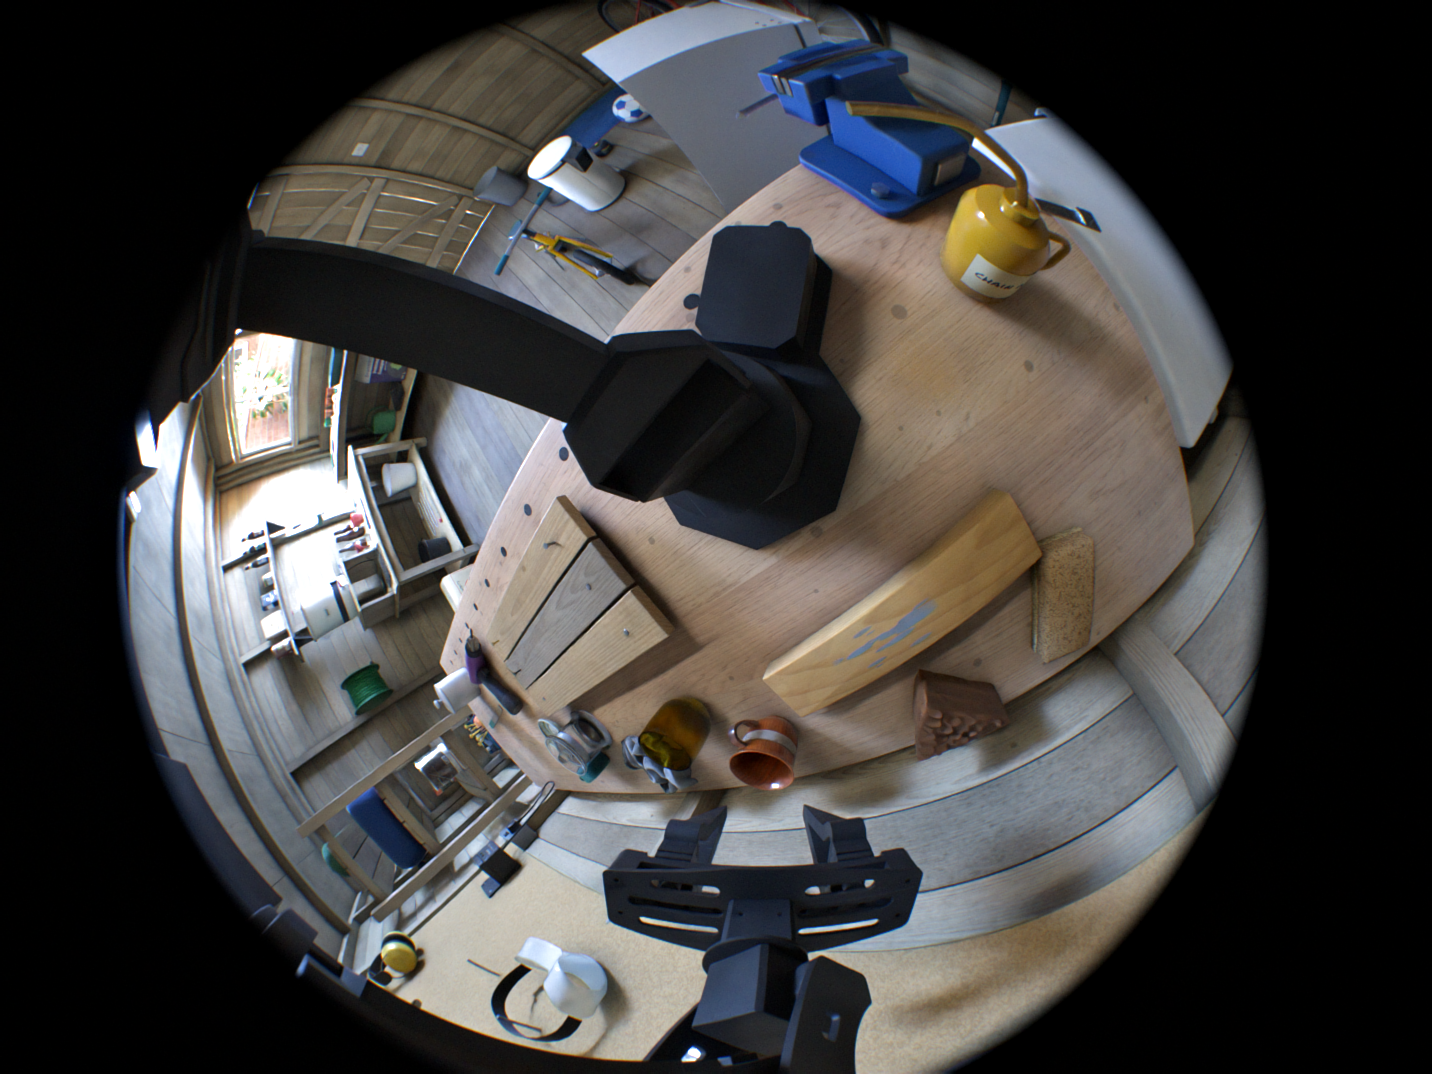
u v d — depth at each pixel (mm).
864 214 160
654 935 90
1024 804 154
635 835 548
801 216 185
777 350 212
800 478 275
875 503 262
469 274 1412
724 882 96
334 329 54
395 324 71
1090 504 153
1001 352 161
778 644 350
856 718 337
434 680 1867
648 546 379
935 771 292
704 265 242
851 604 300
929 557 235
